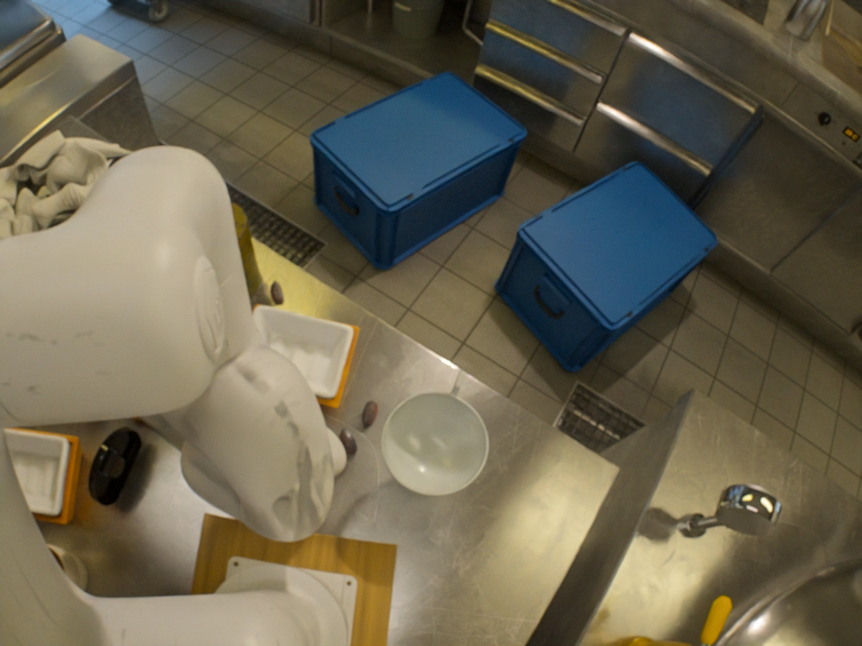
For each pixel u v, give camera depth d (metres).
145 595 0.455
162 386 0.171
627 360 1.722
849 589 0.527
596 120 1.728
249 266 0.589
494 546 0.543
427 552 0.530
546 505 0.573
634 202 1.625
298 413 0.305
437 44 2.086
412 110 1.662
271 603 0.274
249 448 0.288
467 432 0.537
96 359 0.156
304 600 0.406
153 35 2.175
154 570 0.469
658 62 1.436
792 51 1.177
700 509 0.594
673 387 1.701
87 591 0.441
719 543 0.575
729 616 0.532
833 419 1.747
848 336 1.734
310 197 1.830
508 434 0.606
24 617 0.183
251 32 2.251
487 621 0.504
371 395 0.602
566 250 1.487
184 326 0.172
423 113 1.662
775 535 0.588
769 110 1.336
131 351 0.160
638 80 1.523
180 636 0.218
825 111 1.226
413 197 1.488
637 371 1.708
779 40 1.192
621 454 0.828
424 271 1.758
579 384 1.656
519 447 0.600
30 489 0.454
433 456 0.538
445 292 1.733
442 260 1.789
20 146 0.688
